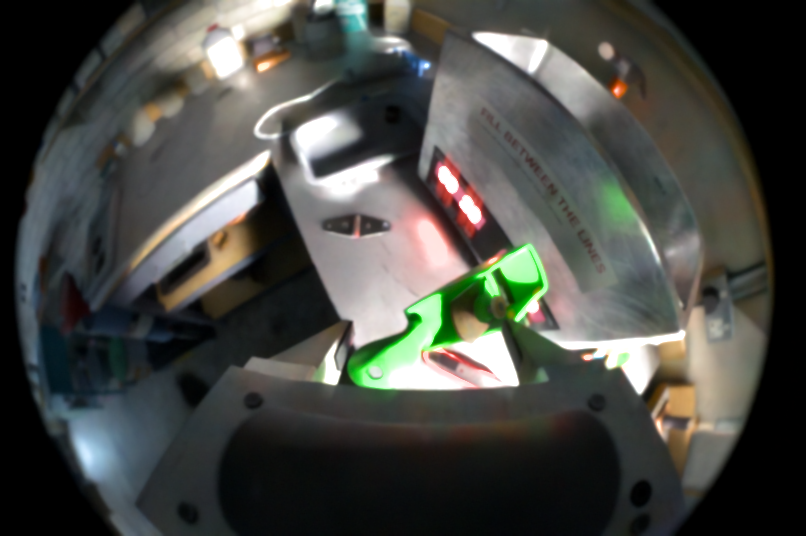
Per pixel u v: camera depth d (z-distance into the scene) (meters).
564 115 0.121
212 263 0.746
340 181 0.403
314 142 0.418
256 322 1.192
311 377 0.087
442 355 0.335
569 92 0.203
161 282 0.681
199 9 0.210
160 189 0.397
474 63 0.154
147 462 0.838
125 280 0.406
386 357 0.115
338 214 0.389
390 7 0.454
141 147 0.439
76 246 0.465
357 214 0.382
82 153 0.242
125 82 0.226
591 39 0.193
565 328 0.237
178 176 0.405
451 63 0.176
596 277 0.167
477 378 0.334
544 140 0.151
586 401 0.050
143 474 0.778
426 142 0.312
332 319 1.216
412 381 0.337
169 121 0.460
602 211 0.135
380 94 0.455
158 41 0.204
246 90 0.473
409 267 0.373
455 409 0.058
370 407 0.061
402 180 0.407
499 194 0.243
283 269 1.109
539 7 0.222
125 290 0.422
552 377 0.074
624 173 0.199
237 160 0.412
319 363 0.098
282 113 0.444
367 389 0.068
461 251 0.382
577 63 0.165
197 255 0.742
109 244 0.331
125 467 0.726
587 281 0.180
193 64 0.415
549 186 0.173
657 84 0.132
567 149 0.136
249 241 0.769
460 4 0.378
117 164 0.429
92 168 0.346
